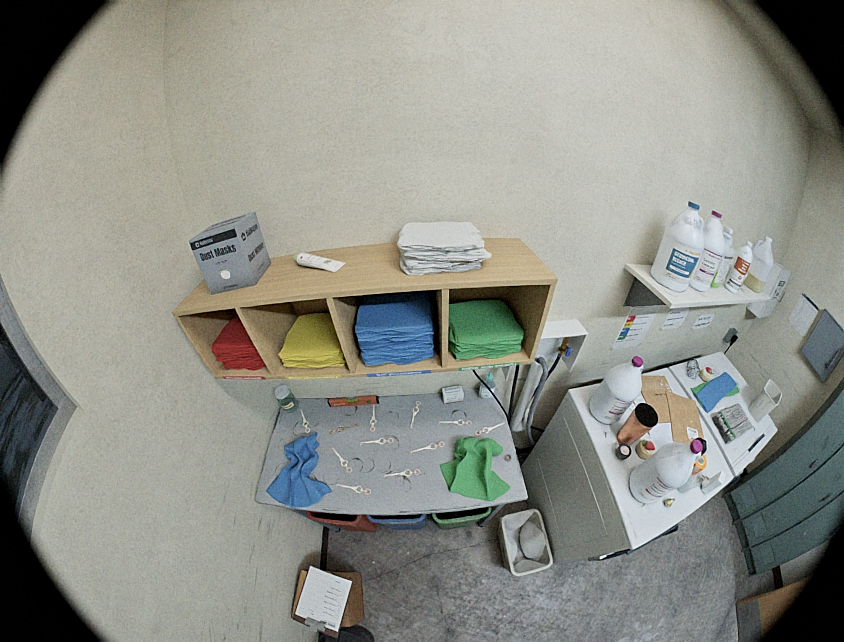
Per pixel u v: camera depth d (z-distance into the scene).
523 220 0.691
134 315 0.380
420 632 0.805
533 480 1.346
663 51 0.293
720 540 0.715
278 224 0.637
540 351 1.033
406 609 0.927
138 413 0.357
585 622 0.700
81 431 0.174
